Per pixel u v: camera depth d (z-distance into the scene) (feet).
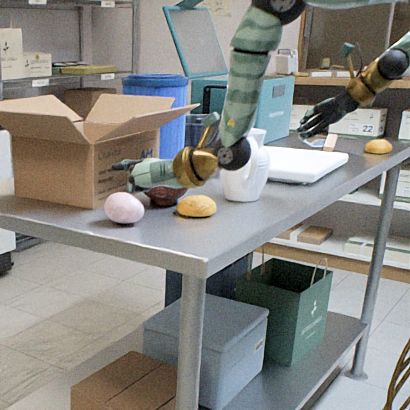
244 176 4.228
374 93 4.066
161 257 3.429
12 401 7.151
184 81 5.263
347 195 10.655
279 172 4.825
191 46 6.752
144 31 13.042
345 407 6.971
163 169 3.183
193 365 3.661
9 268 10.800
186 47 6.668
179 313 5.961
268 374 6.219
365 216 11.410
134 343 6.870
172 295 7.102
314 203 4.396
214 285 6.728
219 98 6.454
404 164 10.204
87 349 8.315
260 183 4.281
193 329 3.566
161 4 12.616
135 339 6.960
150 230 3.746
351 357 8.047
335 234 11.858
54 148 4.229
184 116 5.435
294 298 6.093
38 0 10.342
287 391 5.921
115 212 3.782
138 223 3.887
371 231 11.426
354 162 5.635
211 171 3.017
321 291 6.474
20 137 4.381
